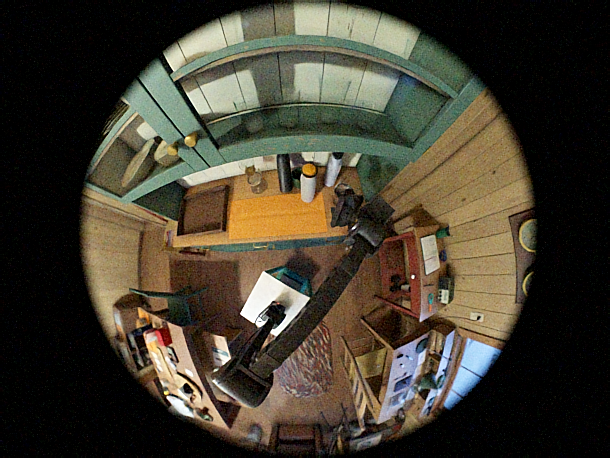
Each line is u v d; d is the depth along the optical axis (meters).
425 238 0.752
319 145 0.292
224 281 1.385
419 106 0.209
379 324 1.310
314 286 1.424
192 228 0.661
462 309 0.477
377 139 0.269
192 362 0.498
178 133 0.155
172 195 0.605
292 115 0.335
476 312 0.346
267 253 1.492
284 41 0.063
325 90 0.315
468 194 0.495
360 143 0.283
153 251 1.382
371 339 1.257
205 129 0.183
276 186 0.744
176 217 0.654
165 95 0.070
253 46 0.062
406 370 0.532
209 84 0.201
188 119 0.139
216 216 0.685
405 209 1.280
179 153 0.205
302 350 1.213
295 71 0.237
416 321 0.904
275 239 0.673
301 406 0.903
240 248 1.111
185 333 0.590
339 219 0.403
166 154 0.241
